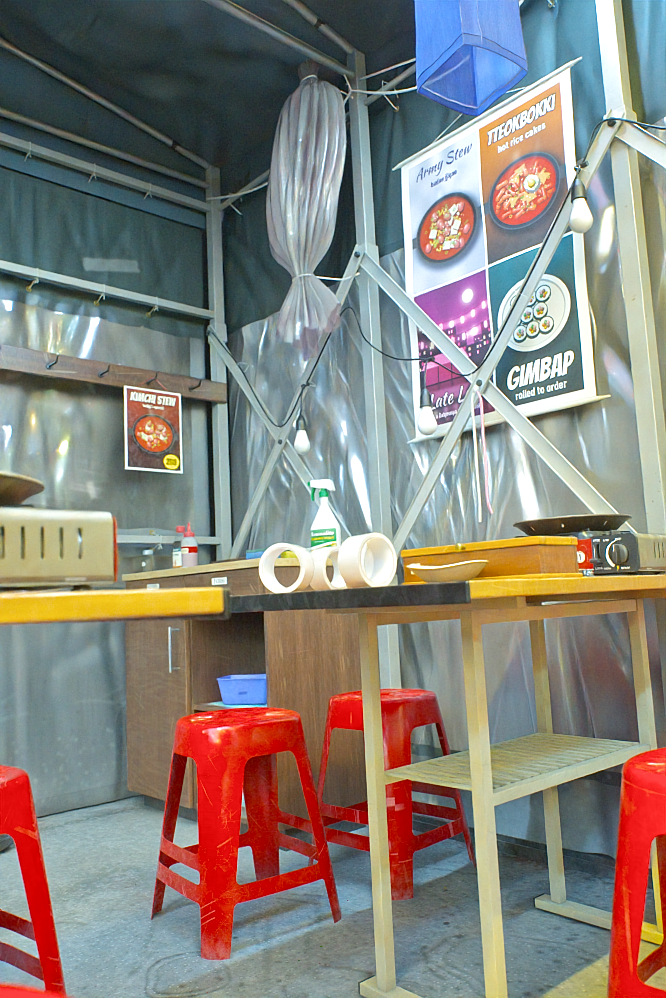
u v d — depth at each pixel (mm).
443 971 1543
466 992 1457
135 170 3411
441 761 1577
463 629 1326
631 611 1686
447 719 2871
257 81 3035
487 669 2730
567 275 2228
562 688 2512
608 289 2471
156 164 3411
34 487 978
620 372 2428
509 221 2394
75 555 843
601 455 2462
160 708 2791
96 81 3189
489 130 2469
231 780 1740
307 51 2736
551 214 2287
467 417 2375
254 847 2079
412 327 2669
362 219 2806
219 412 3452
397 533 2575
